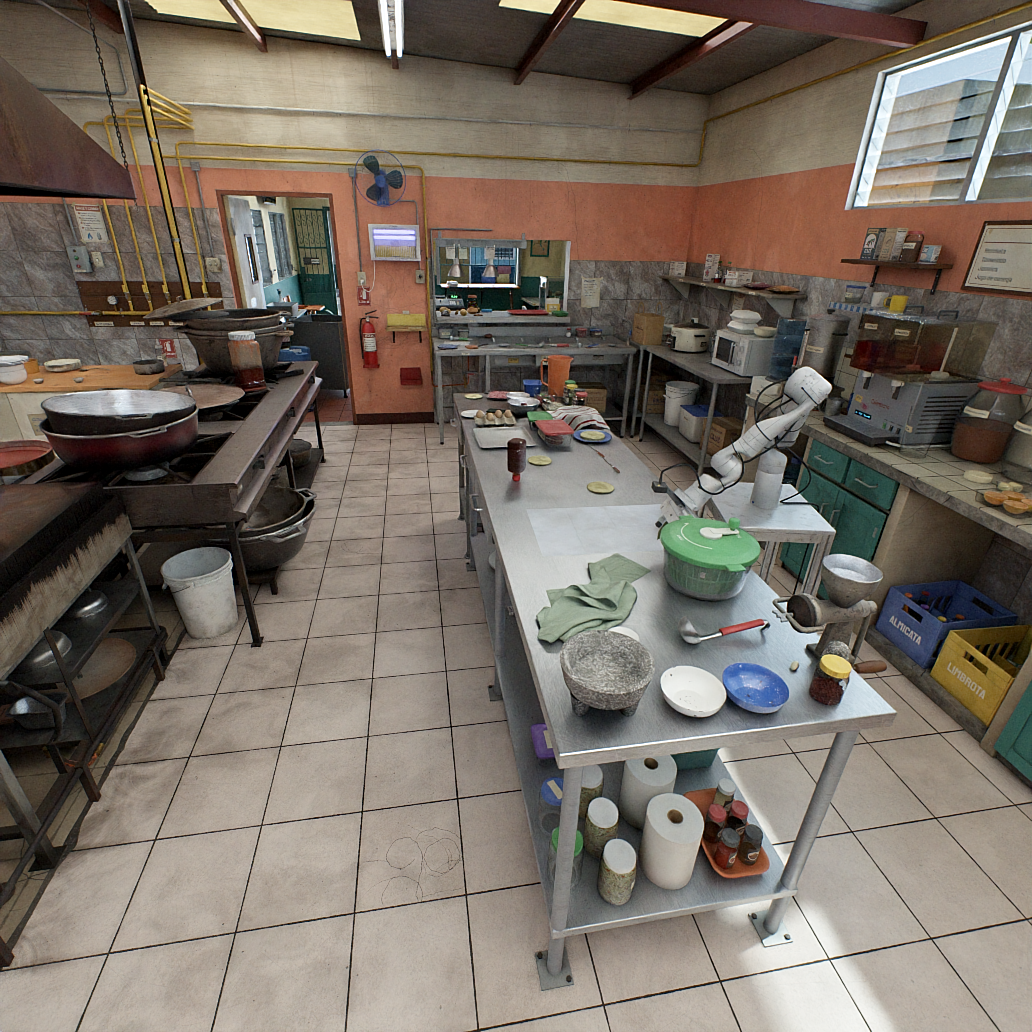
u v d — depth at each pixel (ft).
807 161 12.672
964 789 6.839
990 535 8.950
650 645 4.574
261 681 8.212
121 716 7.040
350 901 5.551
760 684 4.160
